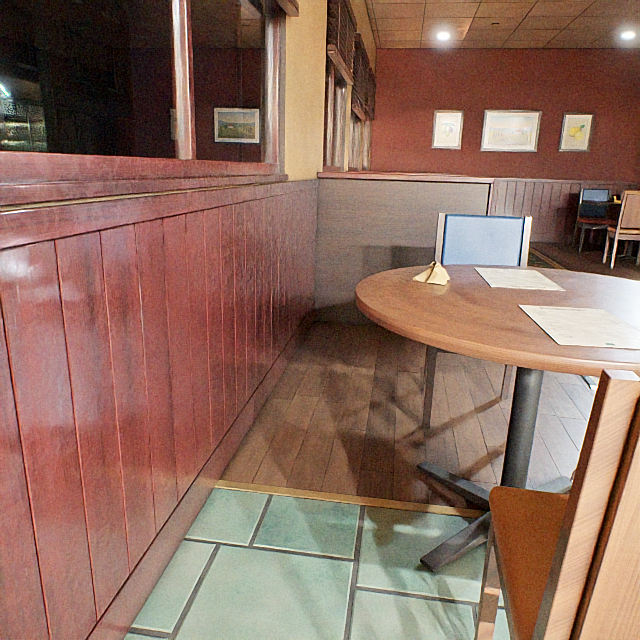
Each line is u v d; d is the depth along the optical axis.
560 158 8.371
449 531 1.661
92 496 1.070
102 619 1.142
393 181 3.516
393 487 1.882
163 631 1.279
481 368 3.048
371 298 1.439
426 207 3.529
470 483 1.853
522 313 1.333
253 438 2.189
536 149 8.388
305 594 1.400
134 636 1.260
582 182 8.405
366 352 3.254
